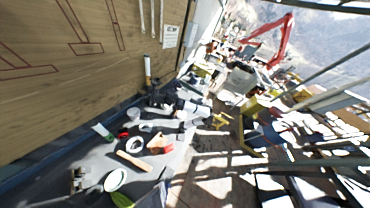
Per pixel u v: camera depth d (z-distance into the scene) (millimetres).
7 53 255
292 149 2414
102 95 517
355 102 1691
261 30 6824
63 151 522
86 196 445
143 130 710
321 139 2722
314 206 993
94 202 436
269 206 1245
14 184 434
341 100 1741
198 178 1345
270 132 1621
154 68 801
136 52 559
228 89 2448
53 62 316
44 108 357
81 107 459
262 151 1891
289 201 1369
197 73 2046
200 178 1353
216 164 1557
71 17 300
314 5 1515
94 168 529
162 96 513
